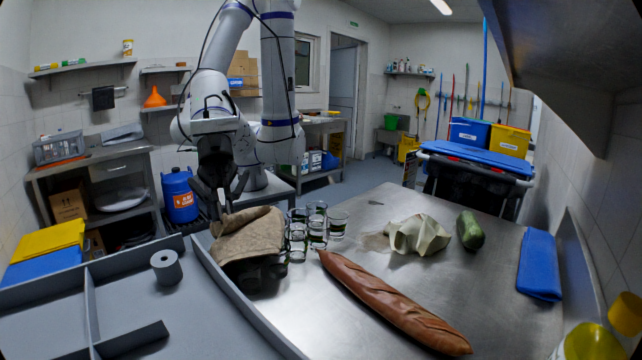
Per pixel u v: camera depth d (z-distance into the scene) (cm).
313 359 26.4
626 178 19.4
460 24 315.7
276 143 96.1
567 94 32.5
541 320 26.3
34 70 89.0
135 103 174.6
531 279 35.1
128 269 29.4
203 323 23.8
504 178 68.6
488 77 311.5
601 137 28.4
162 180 186.2
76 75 127.6
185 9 177.1
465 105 352.1
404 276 42.0
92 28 123.8
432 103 393.5
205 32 199.9
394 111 451.0
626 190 18.9
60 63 113.4
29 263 54.2
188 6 177.9
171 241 34.4
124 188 169.0
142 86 174.8
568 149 60.6
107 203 142.3
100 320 19.8
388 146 478.6
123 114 169.2
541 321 26.1
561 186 62.3
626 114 20.2
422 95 402.5
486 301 33.5
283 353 20.6
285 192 108.4
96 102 141.3
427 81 389.0
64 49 112.0
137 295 25.5
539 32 17.1
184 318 23.9
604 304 15.8
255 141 70.4
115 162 132.9
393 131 453.2
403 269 44.0
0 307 12.8
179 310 24.9
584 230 33.0
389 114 458.9
